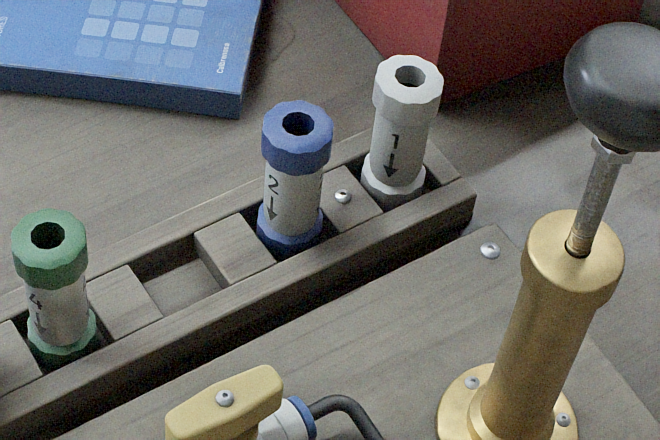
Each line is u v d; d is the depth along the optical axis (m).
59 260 0.453
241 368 0.501
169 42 0.581
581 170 0.563
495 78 0.583
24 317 0.516
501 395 0.449
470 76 0.572
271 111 0.482
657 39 0.320
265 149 0.485
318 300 0.533
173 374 0.518
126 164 0.569
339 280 0.533
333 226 0.530
